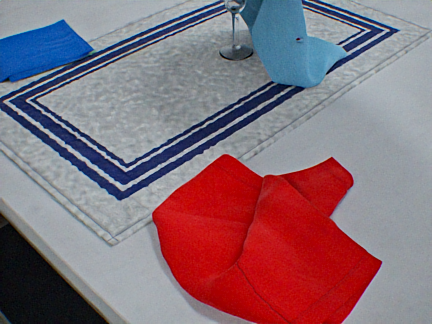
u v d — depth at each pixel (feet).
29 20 3.482
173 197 2.162
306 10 3.370
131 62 2.978
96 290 1.877
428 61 2.909
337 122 2.530
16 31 3.375
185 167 2.319
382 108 2.599
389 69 2.857
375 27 3.182
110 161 2.367
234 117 2.565
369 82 2.769
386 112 2.574
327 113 2.584
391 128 2.482
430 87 2.721
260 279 1.768
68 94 2.773
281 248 1.897
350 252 1.941
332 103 2.643
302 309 1.730
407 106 2.605
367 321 1.737
